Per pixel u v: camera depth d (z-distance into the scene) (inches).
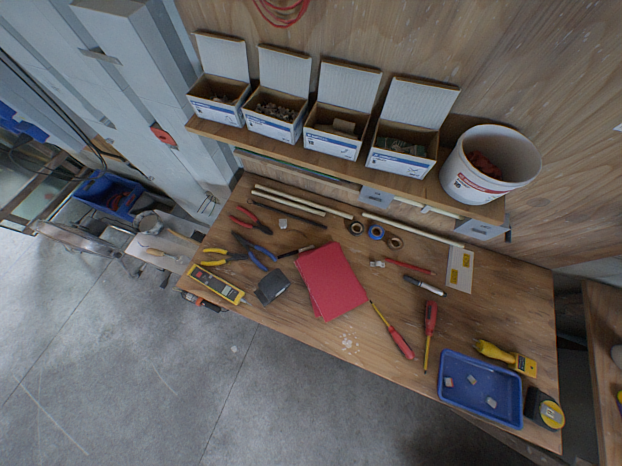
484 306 28.23
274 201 34.75
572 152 16.51
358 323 27.62
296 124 18.82
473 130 16.47
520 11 11.56
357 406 51.25
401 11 13.22
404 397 51.82
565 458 38.72
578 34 11.52
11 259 66.43
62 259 66.24
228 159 34.87
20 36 24.09
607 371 25.30
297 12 15.17
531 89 14.18
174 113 24.90
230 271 30.42
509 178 17.04
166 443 49.04
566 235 23.82
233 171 37.38
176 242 48.84
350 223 33.08
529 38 12.28
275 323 27.73
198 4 17.06
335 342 26.81
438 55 14.40
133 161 43.97
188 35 19.63
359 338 26.95
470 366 25.55
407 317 27.82
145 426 50.27
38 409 51.76
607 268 26.98
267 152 20.19
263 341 56.85
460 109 16.75
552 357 25.91
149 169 44.69
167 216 51.44
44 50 23.59
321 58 17.21
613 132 14.56
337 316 27.97
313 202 34.59
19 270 65.06
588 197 19.14
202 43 19.08
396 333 26.36
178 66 21.78
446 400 23.46
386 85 17.19
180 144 30.72
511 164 16.99
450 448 48.12
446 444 48.40
